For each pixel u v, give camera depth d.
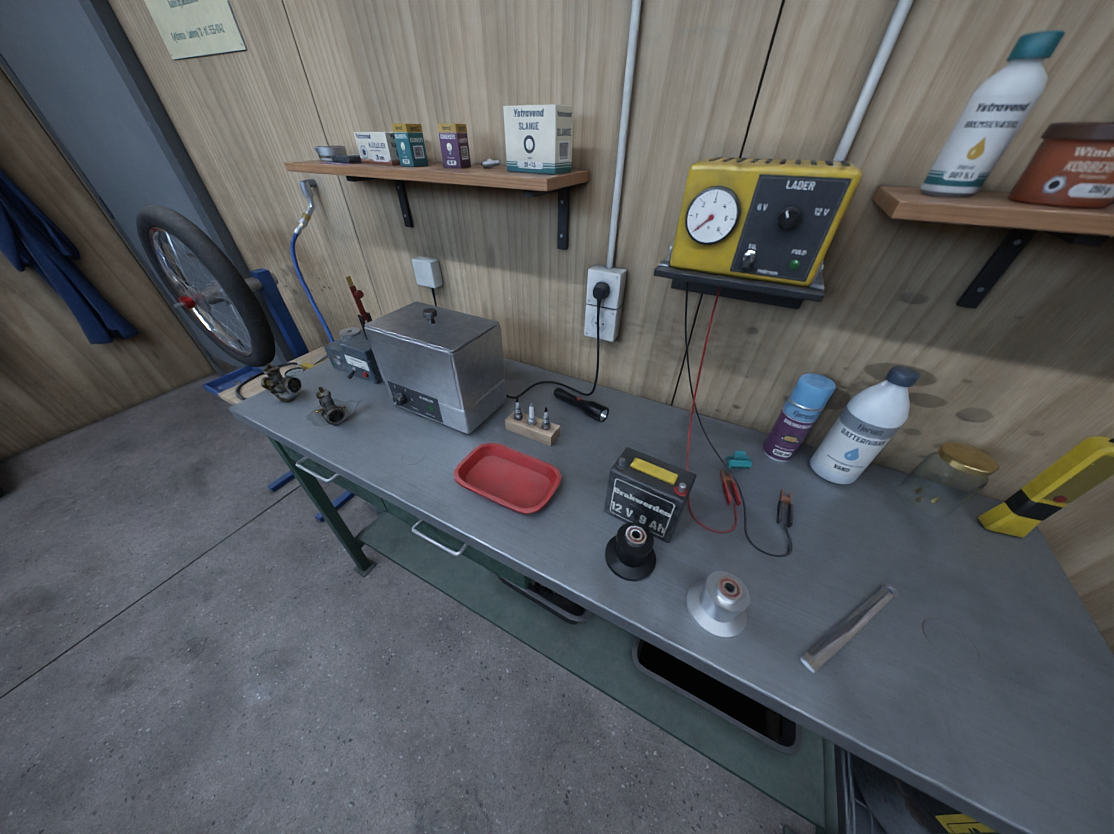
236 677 1.253
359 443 0.862
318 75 0.934
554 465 0.808
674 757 1.097
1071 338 0.568
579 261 0.883
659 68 0.618
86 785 1.046
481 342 0.798
